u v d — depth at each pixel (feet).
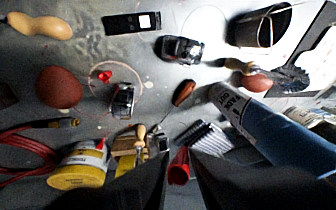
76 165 0.677
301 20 0.614
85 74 0.569
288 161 0.311
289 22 0.447
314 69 0.852
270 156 0.368
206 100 0.866
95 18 0.441
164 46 0.500
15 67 0.477
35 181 1.078
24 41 0.430
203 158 0.182
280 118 0.384
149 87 0.695
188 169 0.186
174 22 0.510
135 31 0.472
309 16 0.608
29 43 0.438
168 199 1.087
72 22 0.429
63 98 0.454
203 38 0.580
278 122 0.374
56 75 0.424
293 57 0.763
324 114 1.225
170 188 1.181
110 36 0.492
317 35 0.687
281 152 0.331
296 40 0.694
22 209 0.929
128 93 0.582
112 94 0.674
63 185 0.713
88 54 0.516
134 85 0.669
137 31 0.473
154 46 0.559
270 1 0.524
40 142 0.784
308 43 0.713
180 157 0.220
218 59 0.673
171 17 0.495
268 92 0.949
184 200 1.082
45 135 0.759
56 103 0.447
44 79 0.402
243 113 0.493
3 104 0.497
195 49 0.438
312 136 0.303
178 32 0.540
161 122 0.855
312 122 1.015
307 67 0.819
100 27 0.463
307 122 1.036
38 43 0.446
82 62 0.532
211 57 0.656
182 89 0.686
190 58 0.456
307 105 1.297
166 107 0.826
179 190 1.165
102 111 0.735
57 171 0.631
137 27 0.464
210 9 0.503
